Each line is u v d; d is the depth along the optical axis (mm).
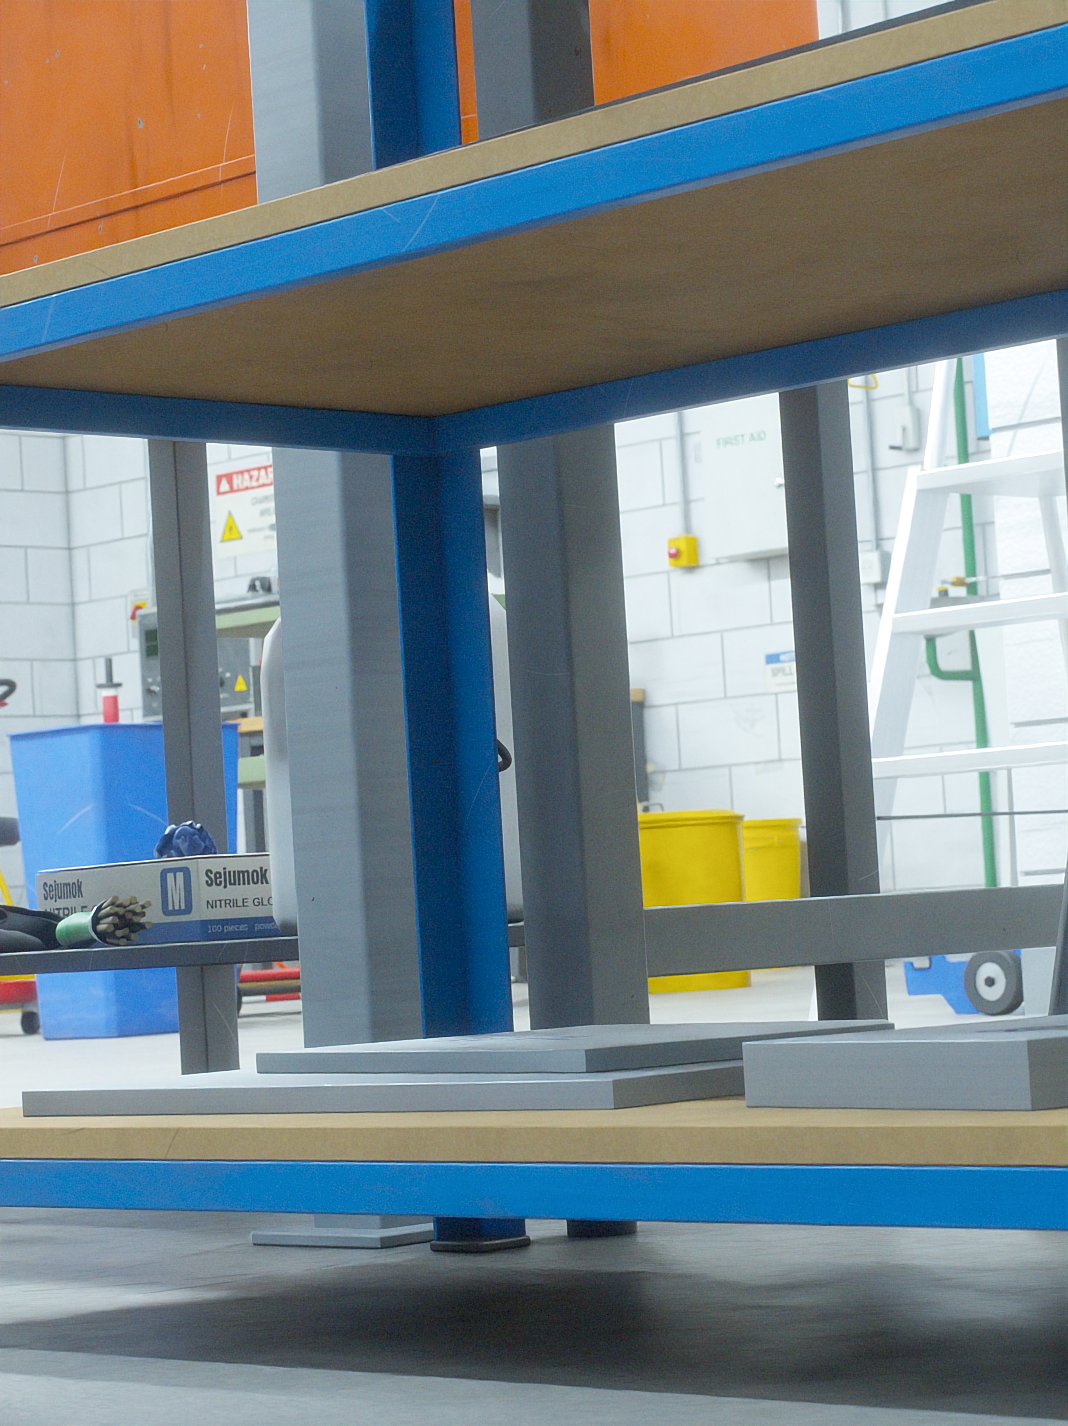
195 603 3027
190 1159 1496
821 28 10517
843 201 1458
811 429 2532
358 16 2107
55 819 7002
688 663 10894
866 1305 1588
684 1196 1300
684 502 10880
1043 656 4862
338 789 2069
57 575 12963
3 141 2423
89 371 1776
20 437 12899
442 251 1402
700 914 2082
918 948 2218
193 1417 1347
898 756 4223
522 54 2033
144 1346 1594
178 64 2294
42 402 1814
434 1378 1421
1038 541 4868
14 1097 4402
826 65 1252
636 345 1796
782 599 10629
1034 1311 1527
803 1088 1360
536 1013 2028
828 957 2158
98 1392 1439
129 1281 1906
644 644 11021
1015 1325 1482
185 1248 2091
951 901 2244
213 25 2269
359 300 1621
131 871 2703
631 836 2033
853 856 2517
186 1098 1596
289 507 2098
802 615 2538
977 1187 1207
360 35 2107
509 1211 1364
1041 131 1346
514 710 2039
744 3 2505
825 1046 1349
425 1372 1441
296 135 2093
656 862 8092
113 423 1845
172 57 2298
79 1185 1548
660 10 2443
